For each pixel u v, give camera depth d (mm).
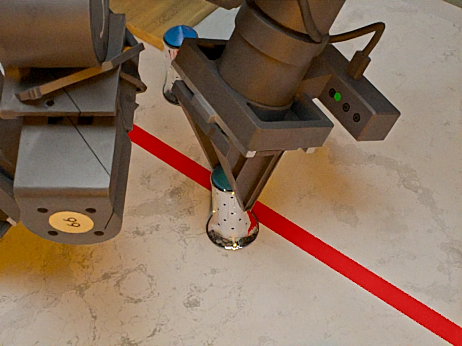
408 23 830
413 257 640
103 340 597
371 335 595
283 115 540
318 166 705
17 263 644
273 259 641
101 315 611
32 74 471
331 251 645
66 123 470
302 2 460
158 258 644
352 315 607
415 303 612
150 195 687
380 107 546
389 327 600
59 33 428
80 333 601
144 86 516
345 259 640
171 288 626
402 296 617
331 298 617
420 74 780
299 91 560
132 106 507
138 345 594
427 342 591
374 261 638
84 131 467
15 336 601
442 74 779
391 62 792
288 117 554
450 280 625
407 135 727
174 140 729
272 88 516
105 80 468
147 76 785
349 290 621
